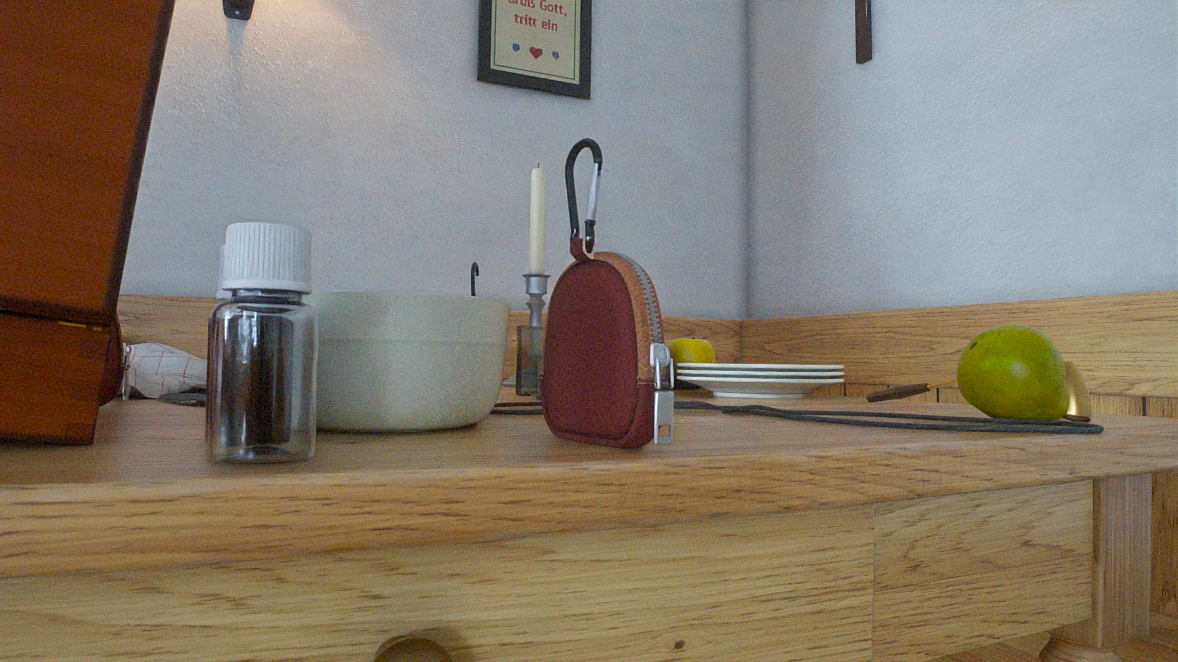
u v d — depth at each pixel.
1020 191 1.178
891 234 1.423
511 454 0.306
